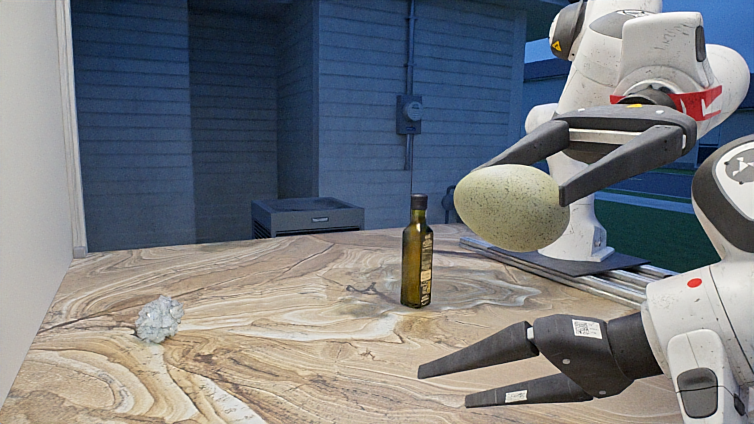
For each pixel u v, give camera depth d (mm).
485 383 629
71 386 589
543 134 387
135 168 3968
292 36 4411
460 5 4290
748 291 295
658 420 545
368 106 4044
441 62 4299
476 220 306
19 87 727
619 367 354
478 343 414
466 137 4559
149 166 4011
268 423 529
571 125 411
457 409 566
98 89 3746
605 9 660
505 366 678
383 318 851
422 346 739
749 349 287
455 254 1334
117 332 757
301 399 581
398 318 852
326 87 3844
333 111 3906
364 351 717
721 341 295
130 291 957
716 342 294
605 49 493
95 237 3911
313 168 4056
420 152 4350
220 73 4771
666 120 348
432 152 4409
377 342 750
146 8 3805
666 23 397
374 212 4236
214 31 4676
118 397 569
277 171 5181
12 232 643
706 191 342
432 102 4322
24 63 767
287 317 844
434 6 4175
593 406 575
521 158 371
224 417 538
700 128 405
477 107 4558
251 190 5104
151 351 696
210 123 4804
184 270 1116
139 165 3974
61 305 866
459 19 4308
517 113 4804
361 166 4103
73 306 863
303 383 619
